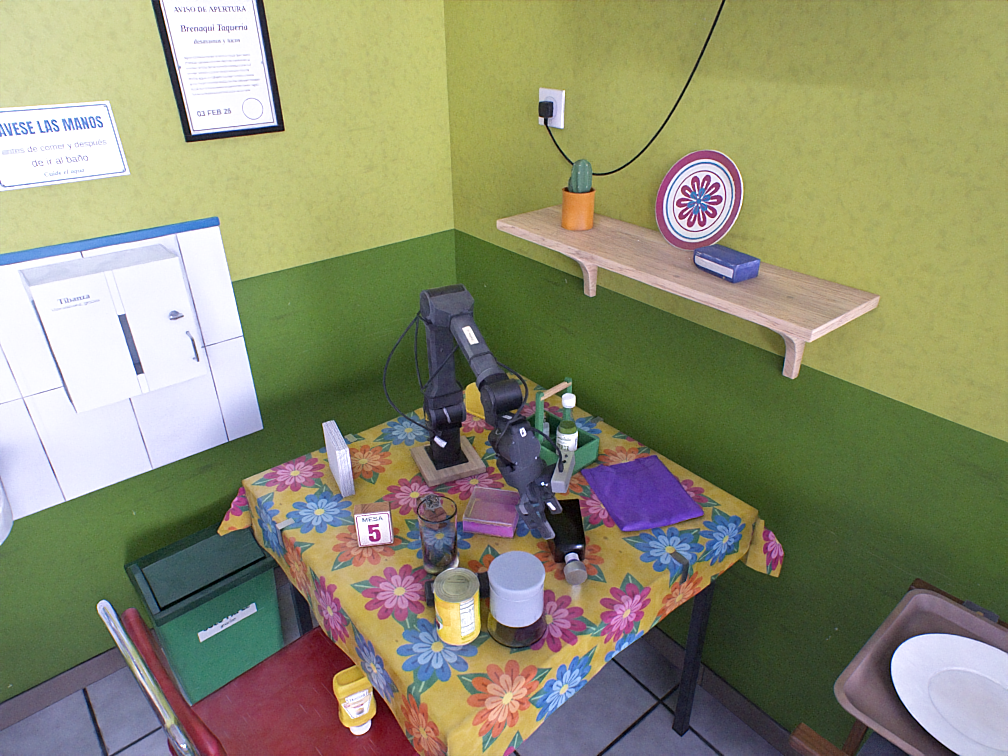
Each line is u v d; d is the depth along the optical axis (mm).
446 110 2010
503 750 1135
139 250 1606
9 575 1740
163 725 966
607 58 1519
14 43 1366
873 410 1305
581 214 1549
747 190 1360
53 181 1482
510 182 1902
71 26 1409
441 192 2106
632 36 1452
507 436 1160
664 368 1678
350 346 2109
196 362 1687
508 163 1883
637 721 1868
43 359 1594
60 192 1500
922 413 1238
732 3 1268
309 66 1722
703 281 1294
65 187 1502
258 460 2058
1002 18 986
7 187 1439
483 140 1935
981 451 1185
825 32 1163
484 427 1743
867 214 1202
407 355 2263
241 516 1614
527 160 1821
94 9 1422
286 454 2113
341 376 2130
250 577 1832
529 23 1663
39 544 1756
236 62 1614
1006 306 1090
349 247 1979
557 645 1169
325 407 2137
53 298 1448
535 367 2086
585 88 1593
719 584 1774
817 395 1384
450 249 2209
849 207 1221
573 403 1520
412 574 1311
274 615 1954
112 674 2019
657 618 1345
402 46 1854
